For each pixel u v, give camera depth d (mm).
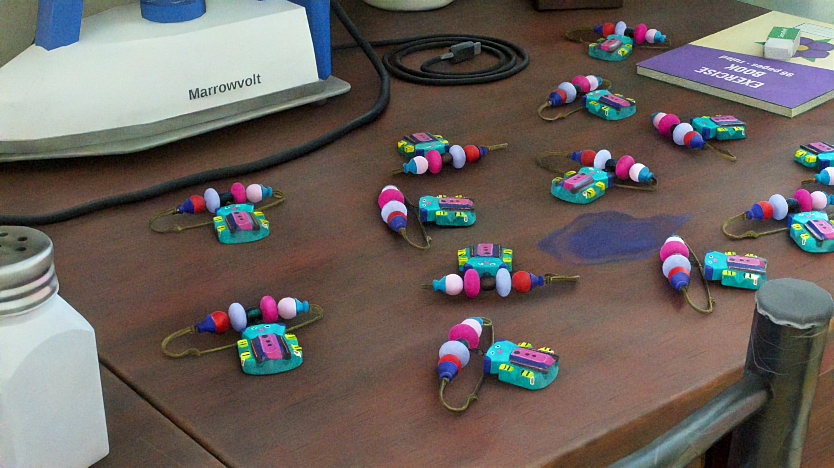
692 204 809
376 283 732
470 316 700
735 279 718
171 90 883
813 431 743
